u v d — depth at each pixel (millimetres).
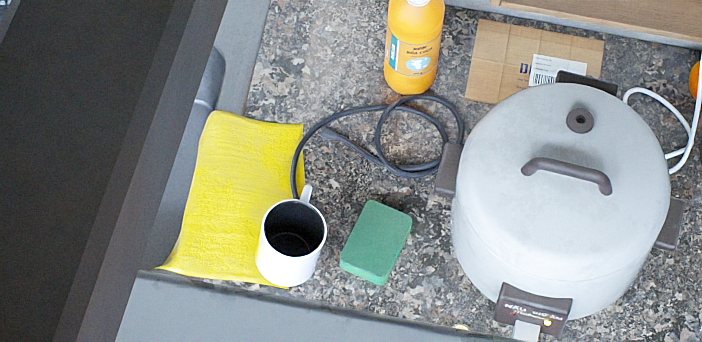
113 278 304
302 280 2221
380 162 2302
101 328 301
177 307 420
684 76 2378
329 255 2254
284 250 2240
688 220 2288
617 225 2048
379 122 2319
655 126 2345
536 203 2051
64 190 298
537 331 2154
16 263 286
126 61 320
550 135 2084
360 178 2300
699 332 2222
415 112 2336
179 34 330
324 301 2227
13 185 298
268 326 419
